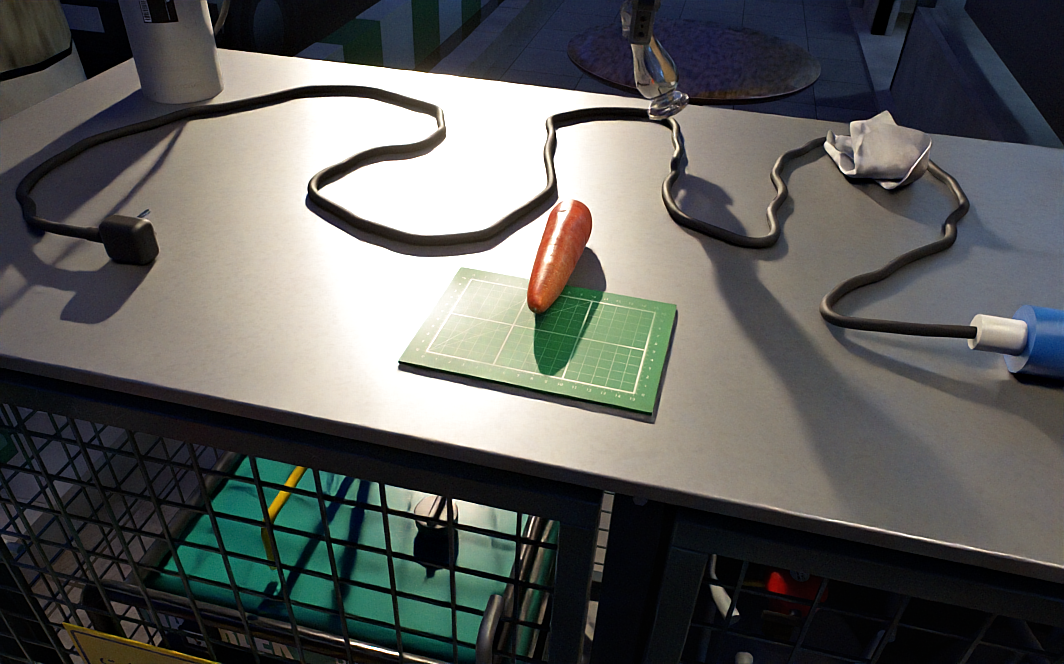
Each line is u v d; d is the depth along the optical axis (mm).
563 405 533
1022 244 730
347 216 714
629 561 572
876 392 555
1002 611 473
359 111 930
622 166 835
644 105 976
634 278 662
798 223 748
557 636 599
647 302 628
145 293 621
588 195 779
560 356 570
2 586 805
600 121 931
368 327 595
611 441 507
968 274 685
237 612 955
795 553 486
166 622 1046
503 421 519
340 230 709
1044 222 766
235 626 945
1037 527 462
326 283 641
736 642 969
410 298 628
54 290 620
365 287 638
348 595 1009
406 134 882
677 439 511
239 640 1027
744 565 517
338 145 853
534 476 520
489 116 931
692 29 2369
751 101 1932
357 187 776
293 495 1137
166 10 869
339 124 898
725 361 577
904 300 649
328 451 536
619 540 561
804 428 523
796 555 487
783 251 705
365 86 970
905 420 533
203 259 663
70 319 591
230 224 711
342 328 593
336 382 544
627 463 492
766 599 1020
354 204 748
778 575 903
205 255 668
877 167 801
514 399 536
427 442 504
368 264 665
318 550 1062
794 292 653
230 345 573
